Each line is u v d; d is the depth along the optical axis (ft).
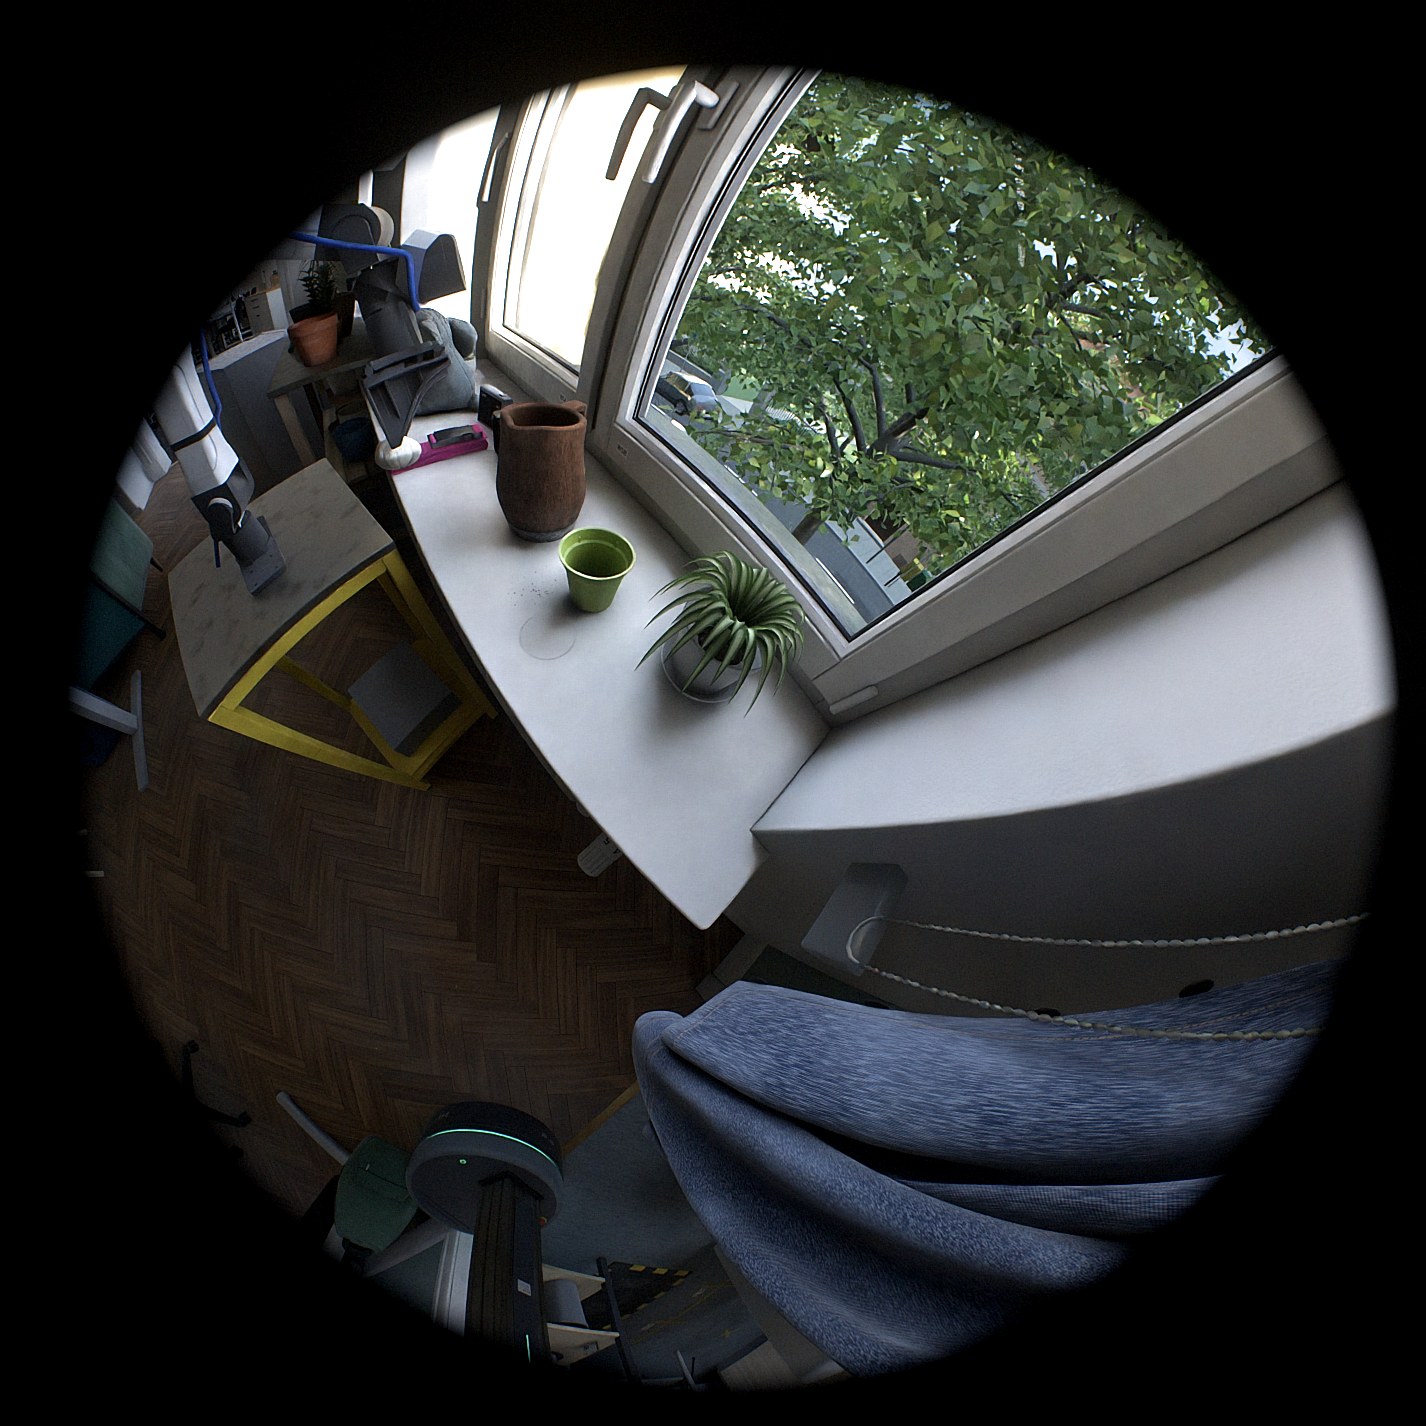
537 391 1.313
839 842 0.887
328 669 2.110
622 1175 1.698
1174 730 0.232
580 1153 1.687
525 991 2.361
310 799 1.733
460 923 2.300
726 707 1.414
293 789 1.623
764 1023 0.518
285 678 1.735
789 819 1.138
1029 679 0.675
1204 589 0.240
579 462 0.961
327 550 0.678
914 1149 0.181
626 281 0.617
